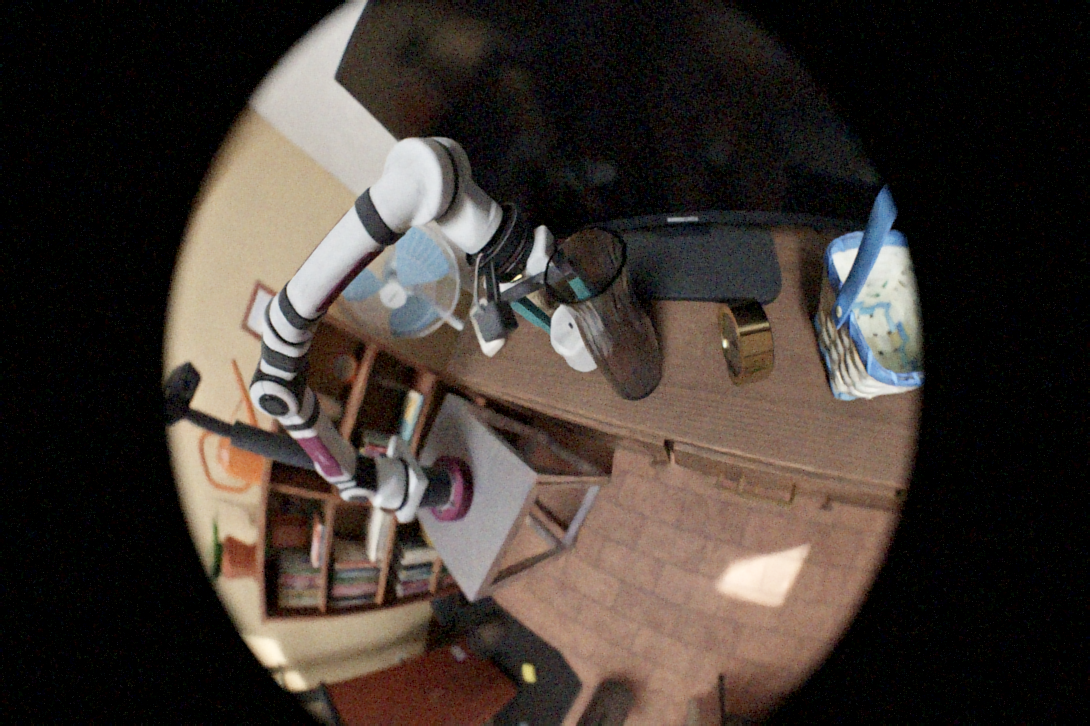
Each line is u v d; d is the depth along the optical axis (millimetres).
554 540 983
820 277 202
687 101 144
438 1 92
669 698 540
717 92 122
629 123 190
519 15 110
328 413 648
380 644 876
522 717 755
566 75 160
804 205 160
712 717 395
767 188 175
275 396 169
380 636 886
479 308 176
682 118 162
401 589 799
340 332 744
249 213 377
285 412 187
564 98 184
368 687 477
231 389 418
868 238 65
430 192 138
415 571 864
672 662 620
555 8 101
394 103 199
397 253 531
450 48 140
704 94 130
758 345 184
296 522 562
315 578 488
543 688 803
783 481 257
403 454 519
